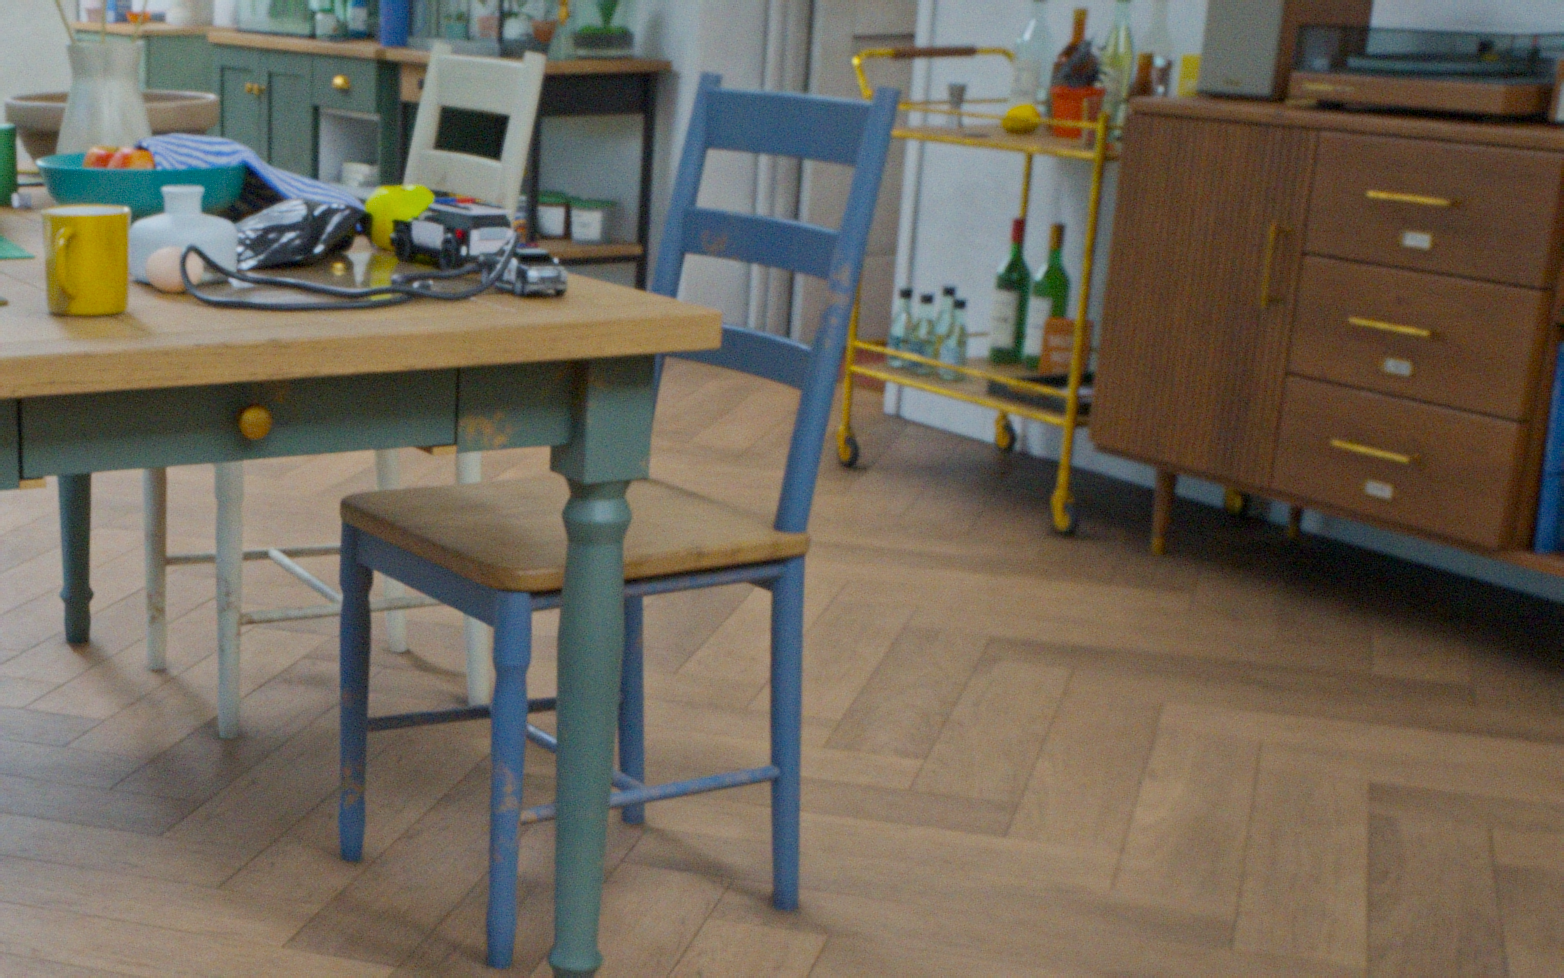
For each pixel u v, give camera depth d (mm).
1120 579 4423
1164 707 3698
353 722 3038
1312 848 3131
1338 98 4042
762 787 3361
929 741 3548
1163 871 3057
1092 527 4807
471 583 2717
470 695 3698
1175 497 5056
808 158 2817
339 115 7780
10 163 3243
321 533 4784
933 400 5768
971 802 3301
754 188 6691
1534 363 3719
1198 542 4686
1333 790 3341
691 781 2831
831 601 4288
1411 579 4415
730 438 5658
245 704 3730
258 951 2829
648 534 2771
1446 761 3455
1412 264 3889
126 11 9561
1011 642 4037
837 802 3303
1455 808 3271
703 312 2334
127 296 2337
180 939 2864
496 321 2281
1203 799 3308
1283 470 4186
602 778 2520
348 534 2963
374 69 7316
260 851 3136
